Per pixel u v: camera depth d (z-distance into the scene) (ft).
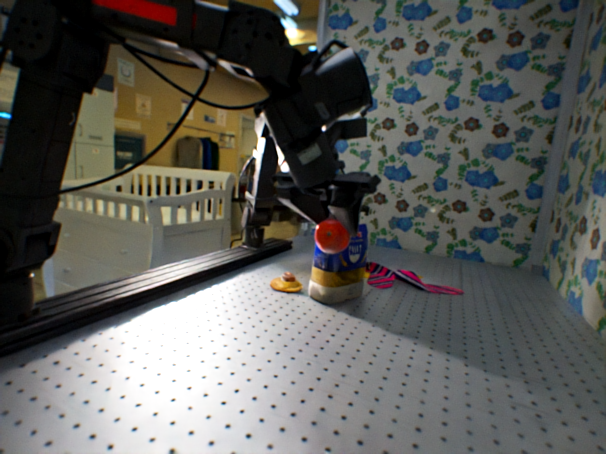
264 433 1.098
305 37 11.260
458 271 3.417
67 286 5.825
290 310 2.108
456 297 2.605
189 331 1.739
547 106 3.500
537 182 3.608
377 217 4.406
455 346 1.801
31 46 1.178
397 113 4.158
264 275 2.783
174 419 1.129
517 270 3.661
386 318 2.100
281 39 1.096
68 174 10.413
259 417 1.168
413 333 1.919
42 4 1.143
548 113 3.503
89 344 1.544
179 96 15.759
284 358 1.554
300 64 1.120
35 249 1.441
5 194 1.290
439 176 4.025
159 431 1.073
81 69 1.304
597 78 2.789
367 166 4.392
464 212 3.949
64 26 1.214
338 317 2.059
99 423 1.087
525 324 2.177
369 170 4.386
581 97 3.120
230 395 1.270
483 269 3.585
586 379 1.576
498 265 3.833
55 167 1.394
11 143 1.290
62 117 1.333
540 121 3.540
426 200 4.119
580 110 3.094
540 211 3.594
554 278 3.121
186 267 2.530
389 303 2.364
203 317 1.914
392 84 4.147
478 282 3.071
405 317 2.139
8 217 1.343
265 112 1.156
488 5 3.630
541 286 3.101
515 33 3.553
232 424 1.126
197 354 1.531
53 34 1.160
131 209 4.765
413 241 4.238
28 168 1.300
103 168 11.369
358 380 1.428
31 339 1.483
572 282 2.673
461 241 3.996
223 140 18.898
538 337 1.995
